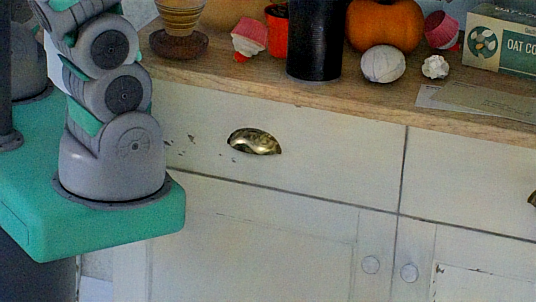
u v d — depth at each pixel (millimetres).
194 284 3030
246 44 2885
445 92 2815
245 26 2886
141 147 2381
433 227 2818
